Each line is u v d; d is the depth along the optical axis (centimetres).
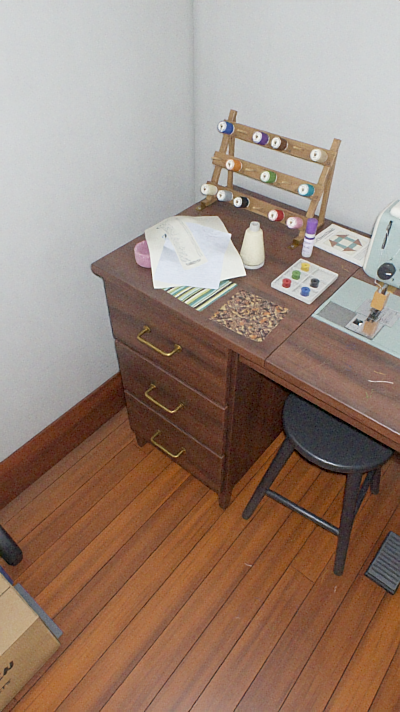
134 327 116.1
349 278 107.6
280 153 126.1
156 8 110.7
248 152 132.4
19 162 102.0
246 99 123.7
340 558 130.8
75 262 127.8
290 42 108.5
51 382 142.7
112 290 112.9
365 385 85.0
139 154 127.7
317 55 106.3
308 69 109.2
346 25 99.2
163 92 124.2
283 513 148.4
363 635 125.0
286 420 118.0
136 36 110.0
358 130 109.6
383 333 94.6
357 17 97.1
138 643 123.2
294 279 106.6
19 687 114.3
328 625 126.6
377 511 149.0
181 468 159.6
